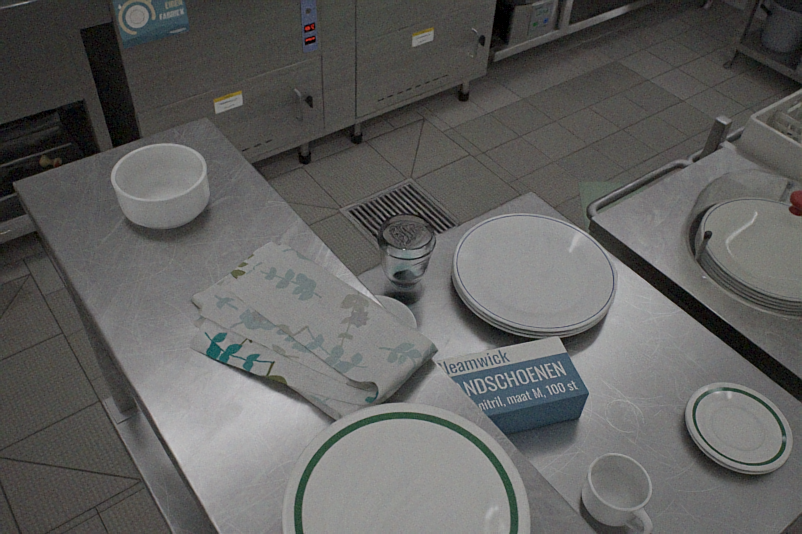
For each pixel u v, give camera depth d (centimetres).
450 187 284.3
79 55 210.0
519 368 105.6
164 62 221.6
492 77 339.7
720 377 113.8
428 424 56.4
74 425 205.5
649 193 147.2
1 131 260.2
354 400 58.9
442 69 296.5
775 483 101.7
